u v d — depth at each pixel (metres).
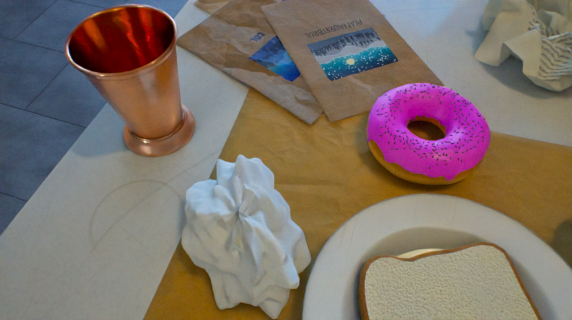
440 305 0.270
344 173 0.357
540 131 0.382
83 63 0.313
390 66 0.432
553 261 0.291
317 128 0.387
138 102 0.312
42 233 0.328
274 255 0.276
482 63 0.436
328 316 0.273
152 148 0.366
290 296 0.297
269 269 0.275
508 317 0.265
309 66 0.430
